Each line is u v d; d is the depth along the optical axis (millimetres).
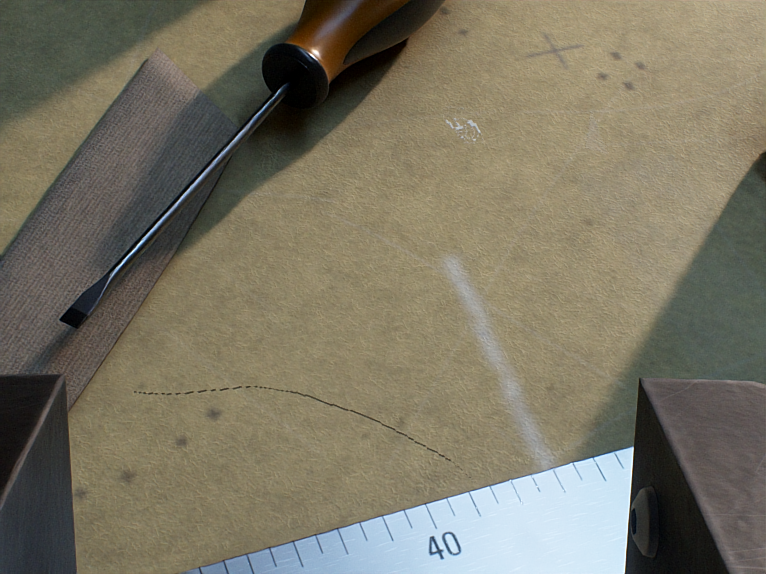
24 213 376
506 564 315
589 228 383
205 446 332
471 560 315
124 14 430
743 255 380
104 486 324
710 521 108
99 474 326
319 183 389
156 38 424
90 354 345
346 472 330
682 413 127
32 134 395
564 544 319
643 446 132
